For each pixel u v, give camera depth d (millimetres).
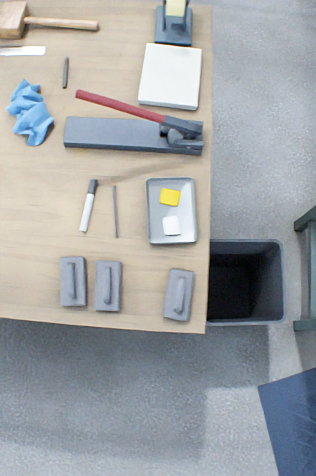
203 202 1100
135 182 1110
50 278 1050
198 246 1073
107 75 1186
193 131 1056
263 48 2262
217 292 1940
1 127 1146
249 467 1755
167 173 1117
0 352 1867
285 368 1863
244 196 2052
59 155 1126
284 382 1843
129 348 1881
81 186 1106
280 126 2145
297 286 1952
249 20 2310
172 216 1081
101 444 1778
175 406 1822
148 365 1865
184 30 1198
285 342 1891
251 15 2320
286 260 1981
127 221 1086
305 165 2096
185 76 1160
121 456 1766
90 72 1188
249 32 2288
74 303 1011
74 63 1196
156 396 1832
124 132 1111
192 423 1805
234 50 2254
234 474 1747
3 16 1171
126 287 1047
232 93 2186
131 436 1788
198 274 1056
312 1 2367
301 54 2260
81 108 1160
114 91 1174
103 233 1078
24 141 1136
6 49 1207
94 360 1867
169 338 1894
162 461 1762
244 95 2185
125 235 1077
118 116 1155
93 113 1156
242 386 1844
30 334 1889
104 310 1017
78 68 1192
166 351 1880
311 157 2107
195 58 1175
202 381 1849
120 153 1129
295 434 1785
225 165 2088
